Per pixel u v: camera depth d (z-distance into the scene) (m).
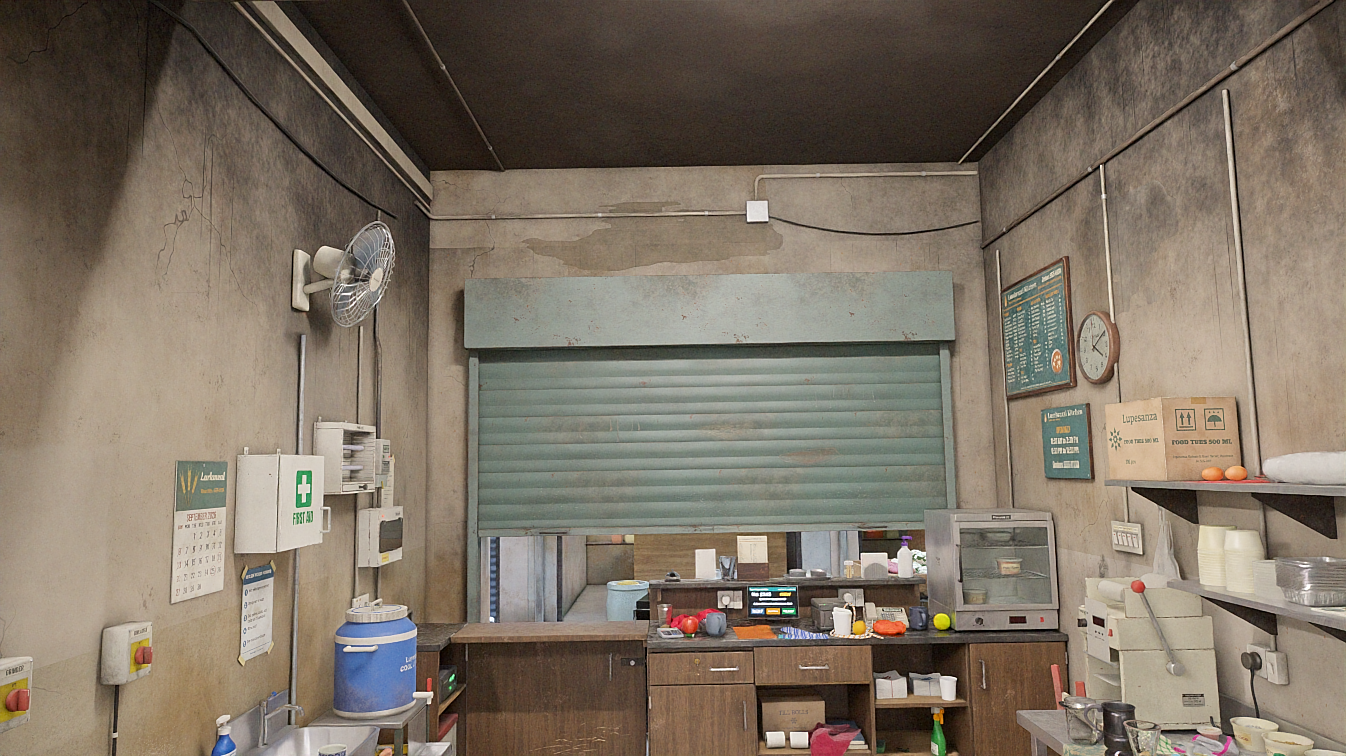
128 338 2.100
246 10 2.720
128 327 2.101
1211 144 2.739
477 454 4.549
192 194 2.393
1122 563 3.327
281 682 2.882
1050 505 3.954
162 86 2.259
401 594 4.162
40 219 1.813
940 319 4.518
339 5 3.081
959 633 3.854
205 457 2.437
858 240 4.755
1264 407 2.515
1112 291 3.358
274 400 2.866
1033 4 3.155
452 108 3.974
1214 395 2.746
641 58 3.520
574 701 4.260
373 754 2.802
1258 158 2.523
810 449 4.572
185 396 2.342
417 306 4.506
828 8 3.158
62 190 1.880
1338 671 2.251
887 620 3.952
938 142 4.501
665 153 4.592
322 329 3.271
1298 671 2.396
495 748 4.237
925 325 4.514
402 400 4.228
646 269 4.738
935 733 3.891
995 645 3.792
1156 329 3.067
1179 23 2.899
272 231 2.872
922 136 4.414
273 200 2.883
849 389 4.622
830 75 3.703
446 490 4.614
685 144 4.468
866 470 4.552
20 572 1.741
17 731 1.726
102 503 1.994
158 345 2.223
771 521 4.524
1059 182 3.808
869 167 4.798
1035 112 4.044
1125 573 3.306
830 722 4.106
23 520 1.751
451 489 4.615
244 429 2.662
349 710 3.075
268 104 2.859
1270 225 2.477
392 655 3.126
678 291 4.533
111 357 2.035
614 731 4.246
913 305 4.525
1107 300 3.404
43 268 1.819
